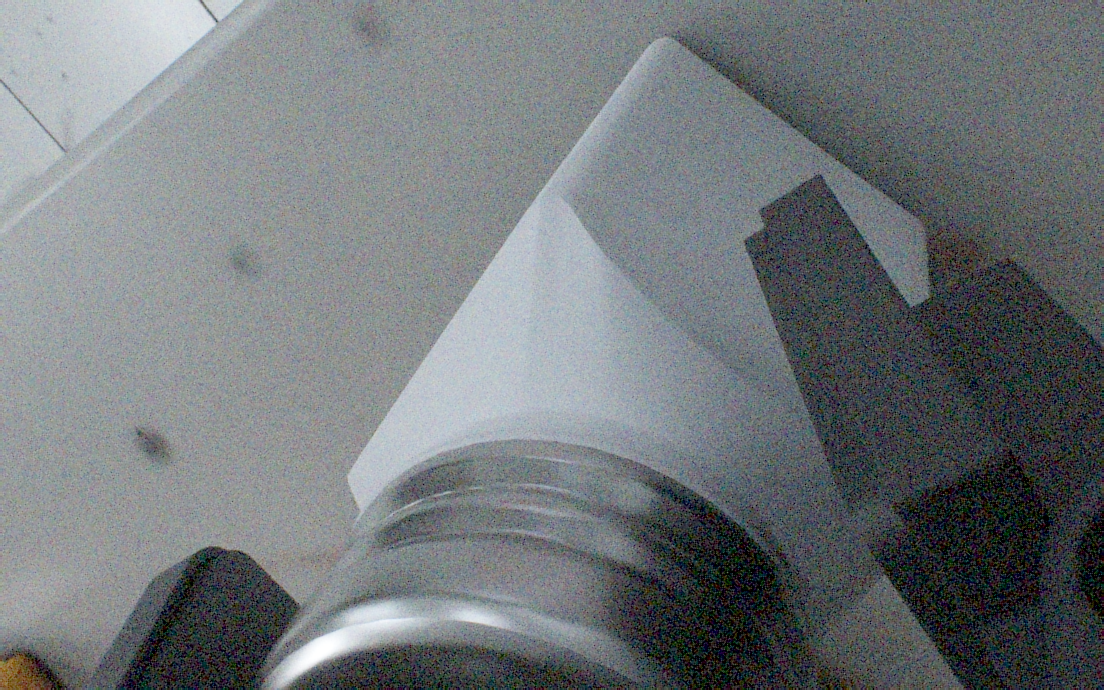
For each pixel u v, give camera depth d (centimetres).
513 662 6.0
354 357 17.7
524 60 14.2
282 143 15.9
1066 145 12.9
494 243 15.8
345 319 17.3
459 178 15.4
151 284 18.1
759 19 13.1
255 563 9.3
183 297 18.0
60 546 22.4
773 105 13.6
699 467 7.9
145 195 17.1
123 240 17.7
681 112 11.6
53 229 18.0
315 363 18.0
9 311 19.3
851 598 9.0
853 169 13.7
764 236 7.4
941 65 12.8
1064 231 13.5
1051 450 5.1
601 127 10.3
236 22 15.2
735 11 13.1
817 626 8.7
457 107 14.8
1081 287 13.8
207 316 18.1
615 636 6.0
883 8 12.7
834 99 13.4
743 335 8.8
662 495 7.2
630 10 13.5
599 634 6.0
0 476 21.7
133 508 21.2
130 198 17.2
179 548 21.5
